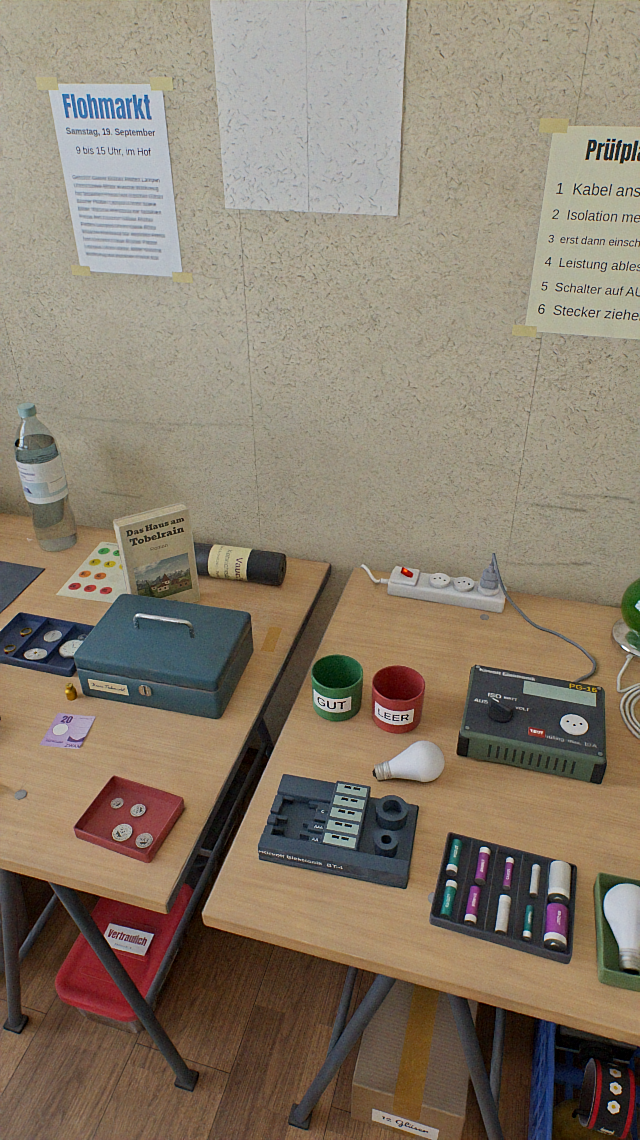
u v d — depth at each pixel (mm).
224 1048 1526
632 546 1450
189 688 1212
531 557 1524
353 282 1321
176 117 1253
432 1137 1370
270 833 1029
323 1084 1287
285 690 1933
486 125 1139
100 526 1799
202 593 1523
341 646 1386
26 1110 1441
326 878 1004
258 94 1198
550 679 1226
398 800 1064
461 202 1205
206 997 1608
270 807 1097
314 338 1397
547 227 1190
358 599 1502
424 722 1231
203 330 1449
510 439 1399
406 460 1482
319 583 1547
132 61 1224
